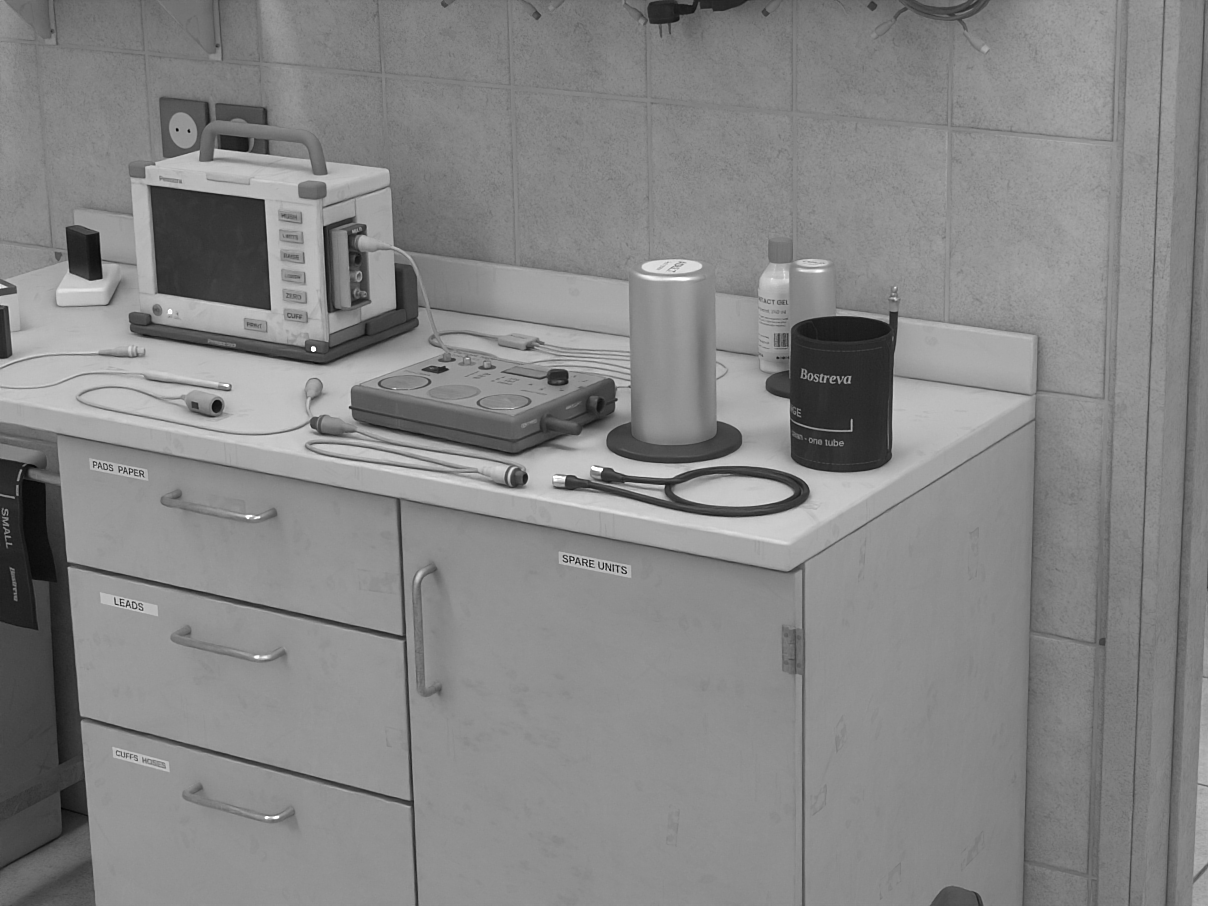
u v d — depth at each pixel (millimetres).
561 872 3068
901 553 3000
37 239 4060
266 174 3470
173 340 3556
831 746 2922
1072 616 3307
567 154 3521
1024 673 3343
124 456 3260
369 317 3500
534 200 3567
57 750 4224
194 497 3217
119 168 3937
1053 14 3118
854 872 3016
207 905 3387
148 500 3258
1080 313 3197
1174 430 3197
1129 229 3124
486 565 3010
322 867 3264
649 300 3007
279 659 3213
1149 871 3343
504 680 3039
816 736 2889
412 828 3174
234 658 3251
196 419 3221
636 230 3495
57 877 4128
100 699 3392
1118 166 3125
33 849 4211
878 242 3314
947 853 3224
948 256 3271
